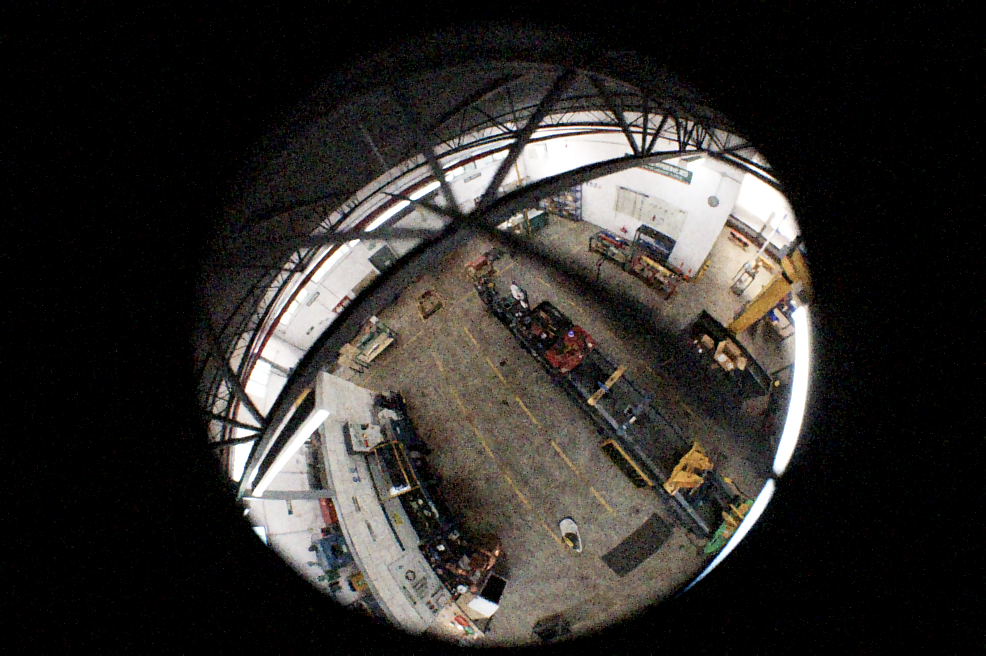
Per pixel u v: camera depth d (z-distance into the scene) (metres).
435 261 0.623
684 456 1.615
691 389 0.087
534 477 2.931
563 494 2.599
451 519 2.570
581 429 3.179
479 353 4.722
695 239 3.117
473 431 3.739
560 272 0.165
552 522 2.328
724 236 4.146
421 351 5.303
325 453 1.923
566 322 3.378
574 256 5.603
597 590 1.099
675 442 1.846
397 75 0.133
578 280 0.152
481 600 1.087
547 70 0.262
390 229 0.480
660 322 0.107
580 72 0.258
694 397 0.085
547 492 2.702
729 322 2.098
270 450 0.552
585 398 2.695
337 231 0.379
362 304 0.541
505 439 3.487
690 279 3.908
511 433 3.524
